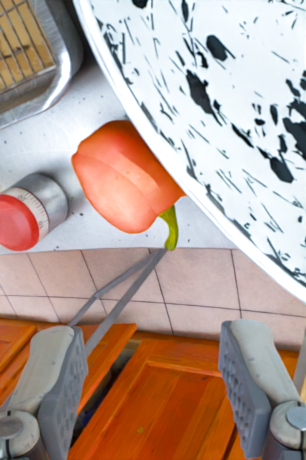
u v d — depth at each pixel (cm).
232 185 14.8
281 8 12.7
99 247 38.7
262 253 14.3
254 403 7.5
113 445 135.9
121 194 24.4
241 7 12.8
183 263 144.5
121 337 163.5
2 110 25.3
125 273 159.9
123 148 22.6
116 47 11.0
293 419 6.8
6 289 215.6
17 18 21.7
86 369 11.2
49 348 9.7
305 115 16.2
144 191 24.1
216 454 119.2
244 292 139.2
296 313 132.7
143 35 11.6
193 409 135.7
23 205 32.0
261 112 15.9
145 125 12.5
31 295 208.1
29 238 33.9
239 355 8.9
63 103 27.8
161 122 12.9
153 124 12.6
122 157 22.8
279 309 135.8
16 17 21.7
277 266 14.4
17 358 191.9
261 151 15.9
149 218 25.6
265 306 138.5
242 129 15.5
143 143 22.9
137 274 160.6
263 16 13.2
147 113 12.4
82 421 181.1
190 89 13.9
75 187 34.4
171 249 29.5
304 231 15.7
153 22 11.7
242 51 14.4
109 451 134.6
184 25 12.6
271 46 14.4
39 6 16.0
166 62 12.8
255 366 8.3
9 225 33.4
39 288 200.2
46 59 24.3
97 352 165.3
